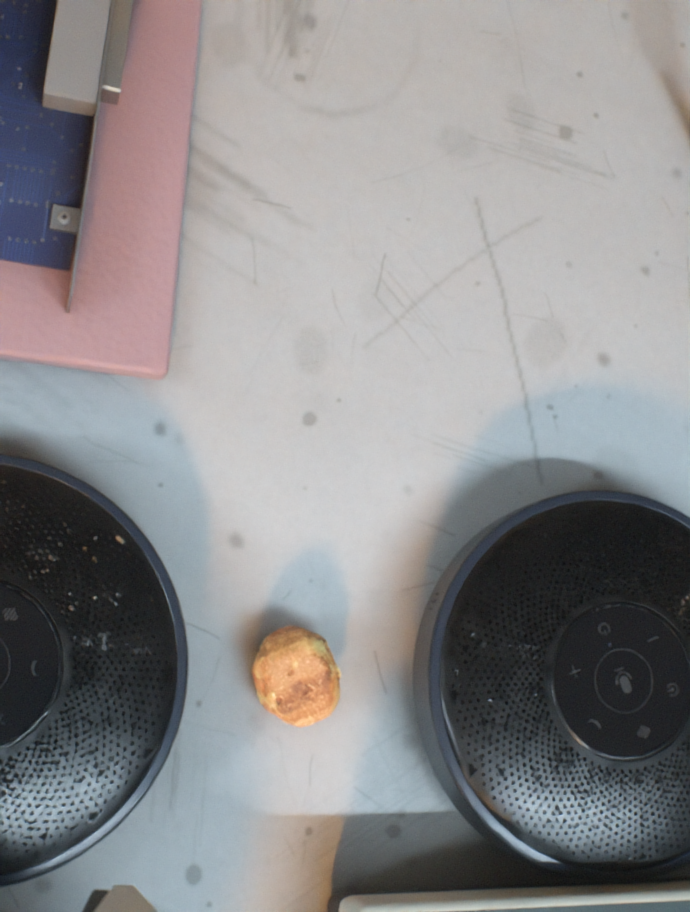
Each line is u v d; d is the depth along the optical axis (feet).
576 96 1.776
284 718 1.498
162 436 1.564
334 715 1.560
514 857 1.535
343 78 1.697
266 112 1.664
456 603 1.517
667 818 1.520
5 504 1.399
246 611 1.555
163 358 1.546
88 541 1.415
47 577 1.388
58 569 1.394
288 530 1.583
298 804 1.533
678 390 1.741
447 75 1.734
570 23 1.793
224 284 1.614
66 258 1.516
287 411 1.607
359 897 1.428
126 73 1.593
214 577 1.552
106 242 1.553
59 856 1.368
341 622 1.580
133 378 1.567
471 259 1.699
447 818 1.572
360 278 1.658
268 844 1.517
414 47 1.729
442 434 1.650
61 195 1.527
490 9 1.766
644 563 1.561
